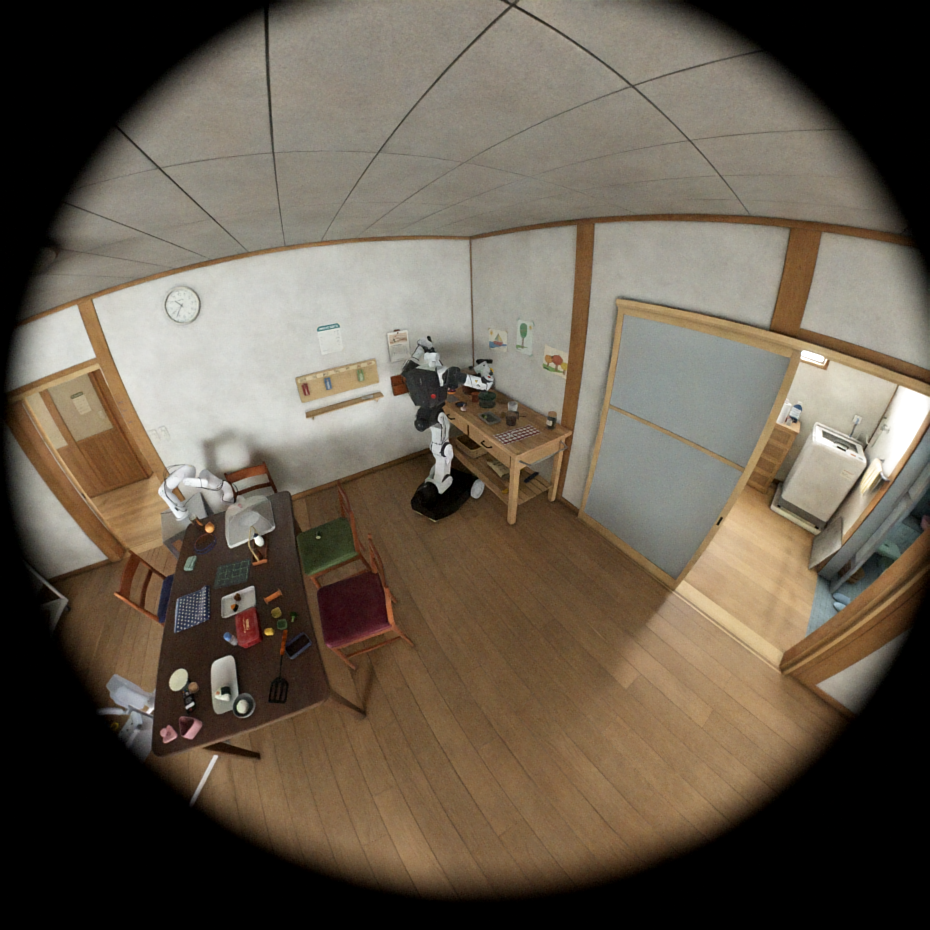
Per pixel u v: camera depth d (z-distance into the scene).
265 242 1.599
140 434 1.725
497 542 2.462
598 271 1.778
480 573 2.188
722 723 0.994
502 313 2.792
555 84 0.365
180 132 0.294
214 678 0.779
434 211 1.546
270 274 1.964
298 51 0.221
